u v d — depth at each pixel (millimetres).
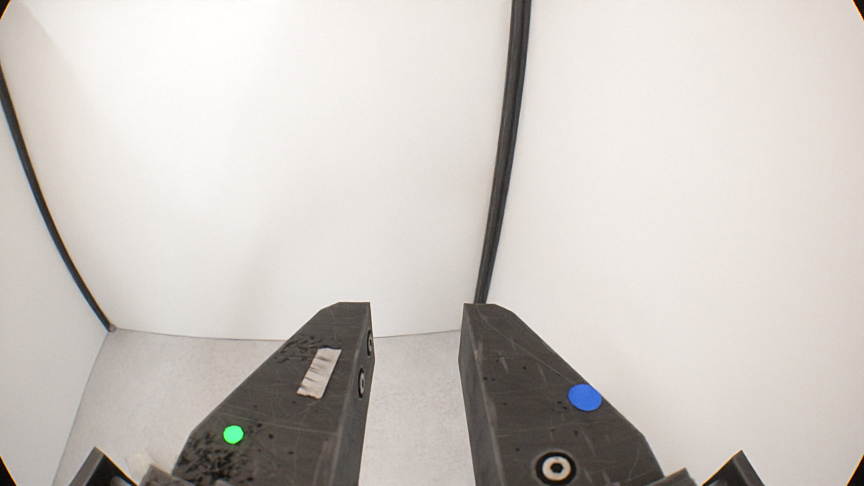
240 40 301
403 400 546
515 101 396
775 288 88
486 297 607
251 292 543
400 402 542
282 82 349
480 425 65
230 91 338
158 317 550
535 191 384
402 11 322
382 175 452
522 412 60
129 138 324
